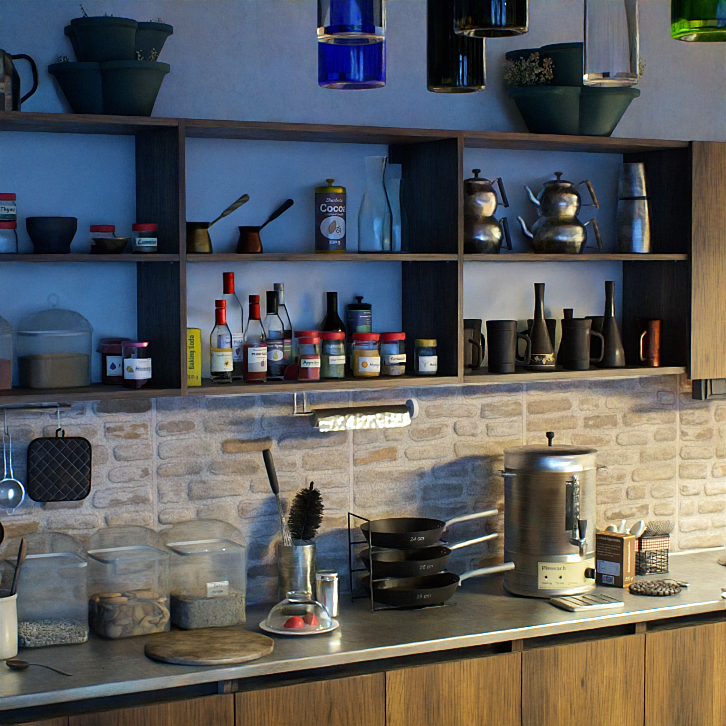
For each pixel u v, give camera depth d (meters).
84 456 4.035
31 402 3.712
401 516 4.588
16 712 3.512
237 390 3.964
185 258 3.878
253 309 4.048
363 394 4.501
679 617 4.413
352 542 4.373
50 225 3.819
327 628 4.014
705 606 4.360
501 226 4.435
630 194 4.614
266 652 3.784
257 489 4.358
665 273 4.722
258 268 4.312
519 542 4.433
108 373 4.011
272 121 4.331
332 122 4.419
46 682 3.543
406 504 4.595
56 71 3.851
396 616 4.206
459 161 4.240
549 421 4.817
